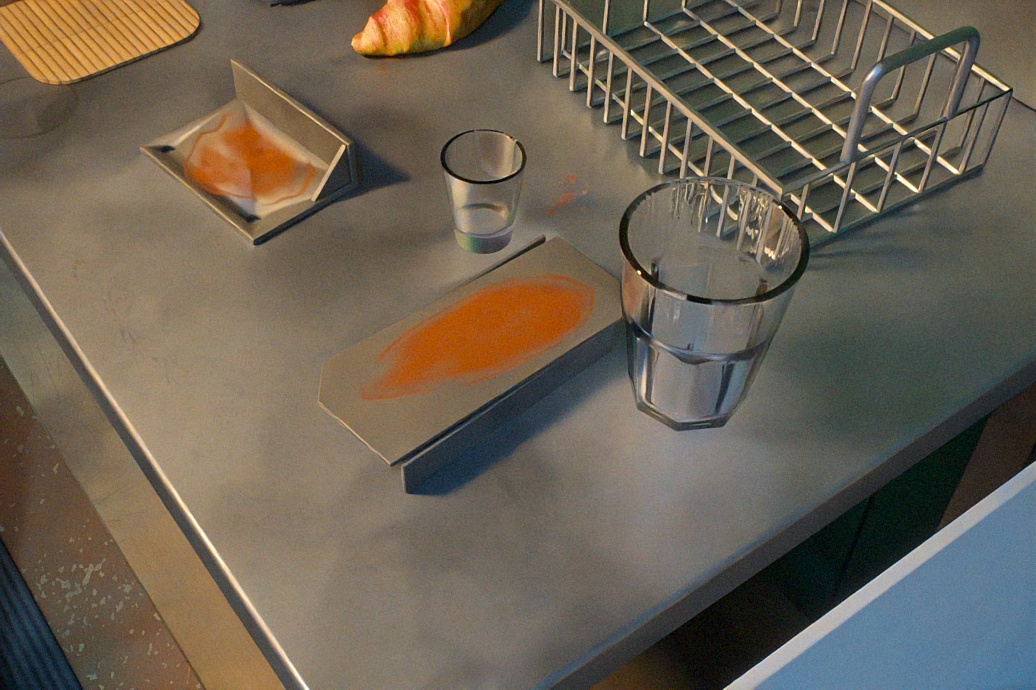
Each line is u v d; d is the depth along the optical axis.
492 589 0.587
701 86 0.853
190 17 0.897
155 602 1.324
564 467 0.636
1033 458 0.916
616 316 0.674
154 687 1.498
